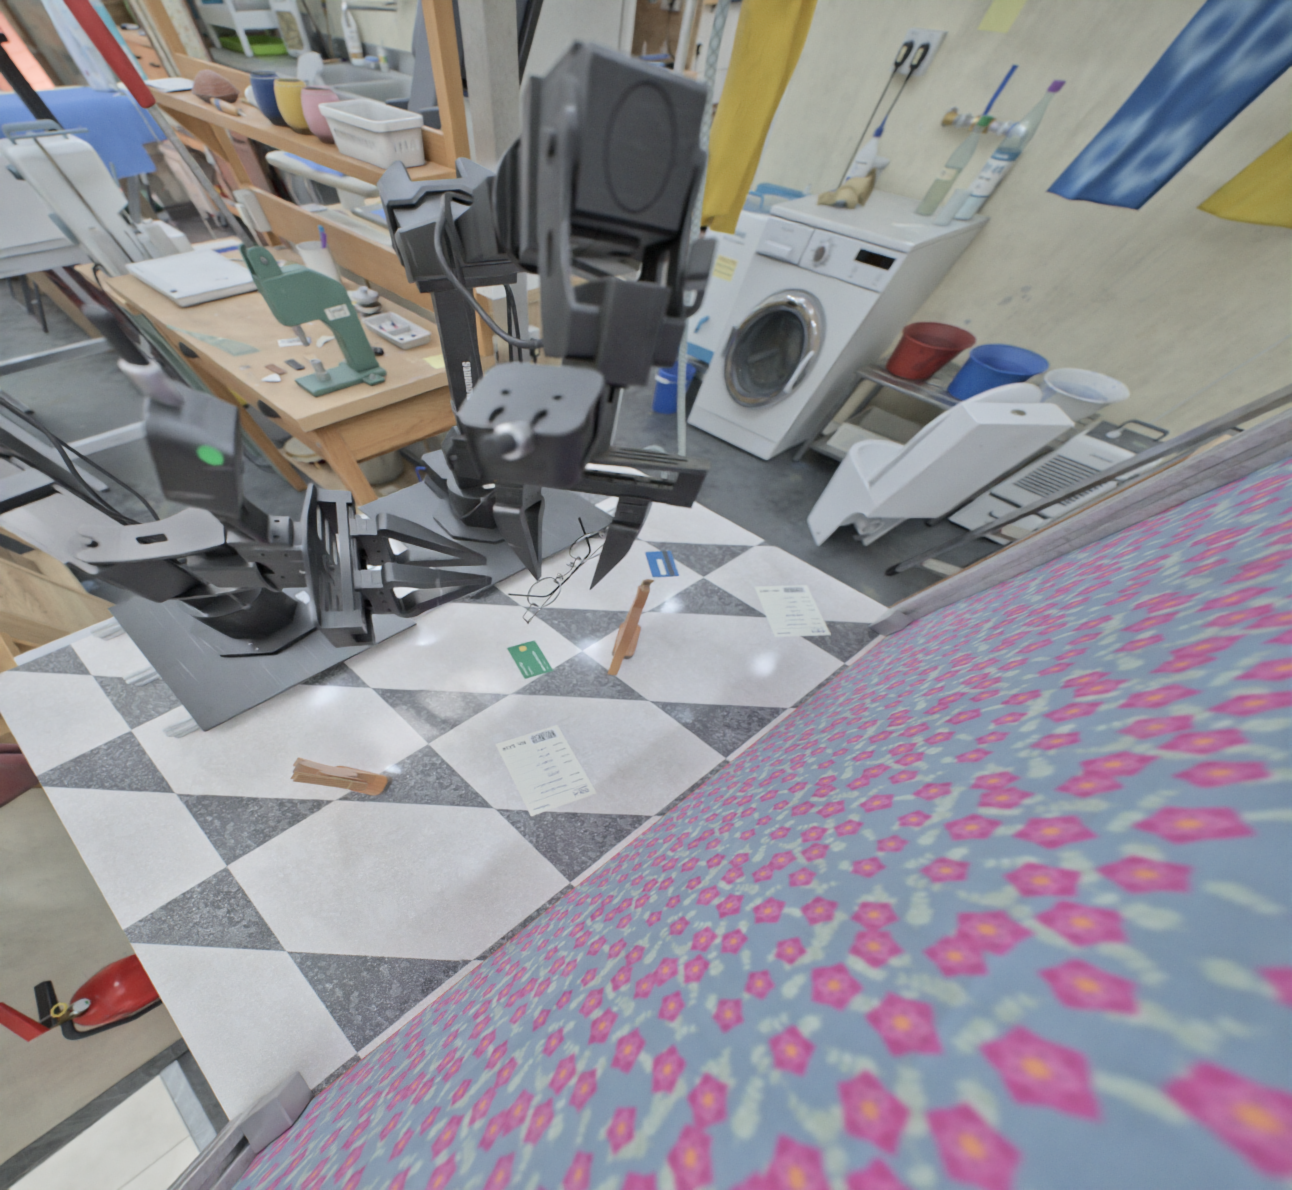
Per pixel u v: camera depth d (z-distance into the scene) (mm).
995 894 137
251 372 880
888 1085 108
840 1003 137
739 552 712
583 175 120
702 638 626
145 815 491
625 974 236
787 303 1437
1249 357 1189
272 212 1060
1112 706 183
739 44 638
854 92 1301
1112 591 285
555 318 147
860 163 1279
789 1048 134
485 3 483
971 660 333
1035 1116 87
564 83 111
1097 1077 86
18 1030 619
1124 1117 79
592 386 126
